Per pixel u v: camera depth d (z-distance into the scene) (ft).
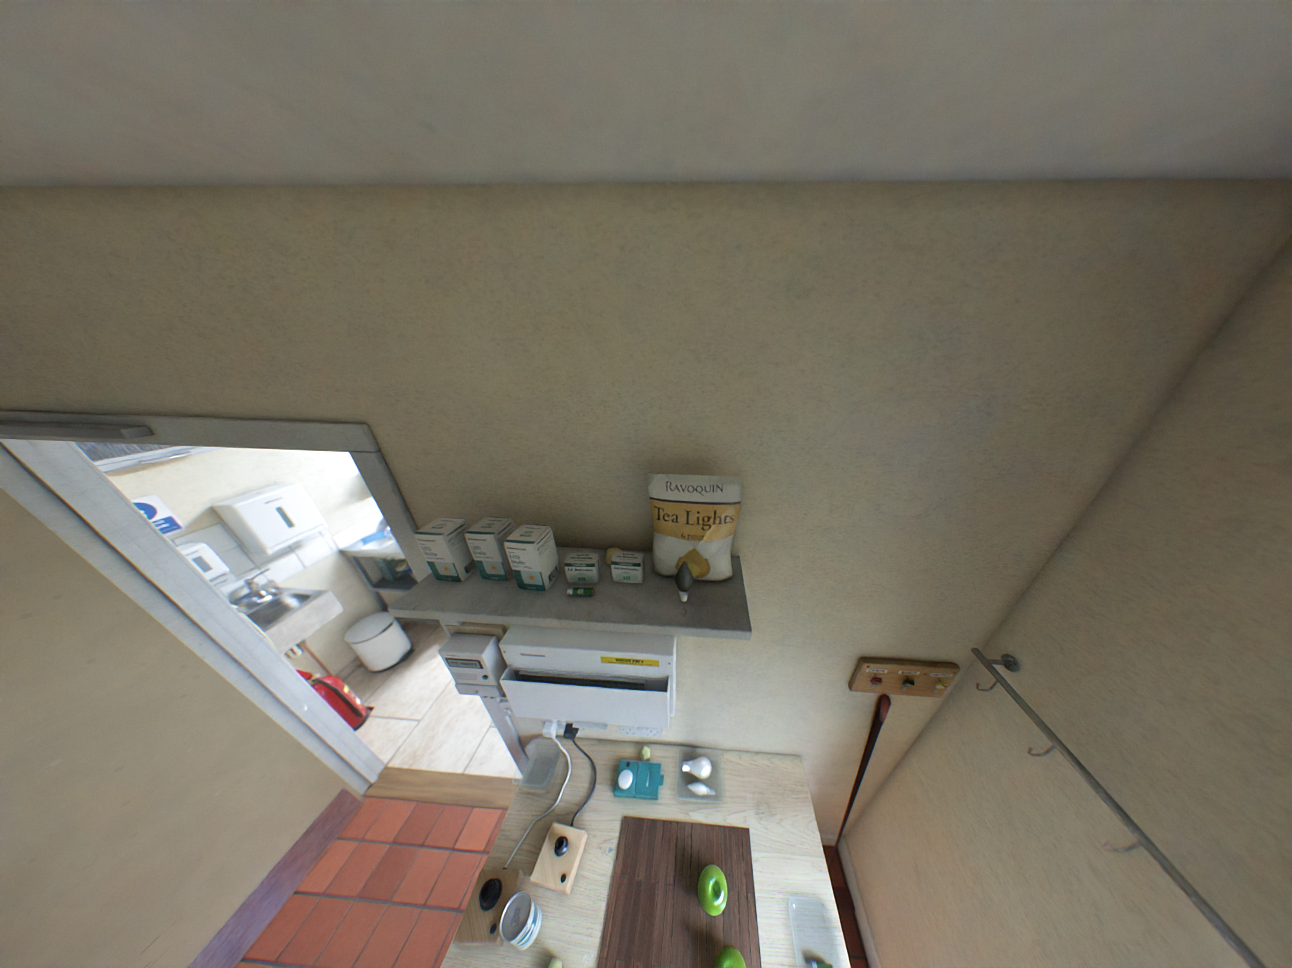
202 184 1.383
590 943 2.356
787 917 2.480
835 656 2.640
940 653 2.539
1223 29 0.648
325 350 1.697
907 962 3.150
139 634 2.869
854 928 3.961
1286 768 1.198
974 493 1.853
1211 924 1.231
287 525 5.458
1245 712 1.292
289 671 4.055
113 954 2.845
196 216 1.444
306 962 3.672
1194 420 1.459
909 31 0.665
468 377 1.717
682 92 0.834
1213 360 1.412
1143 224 1.253
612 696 2.506
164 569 3.069
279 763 3.894
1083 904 1.787
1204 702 1.396
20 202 1.462
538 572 1.753
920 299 1.418
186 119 0.975
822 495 1.924
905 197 1.260
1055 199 1.235
